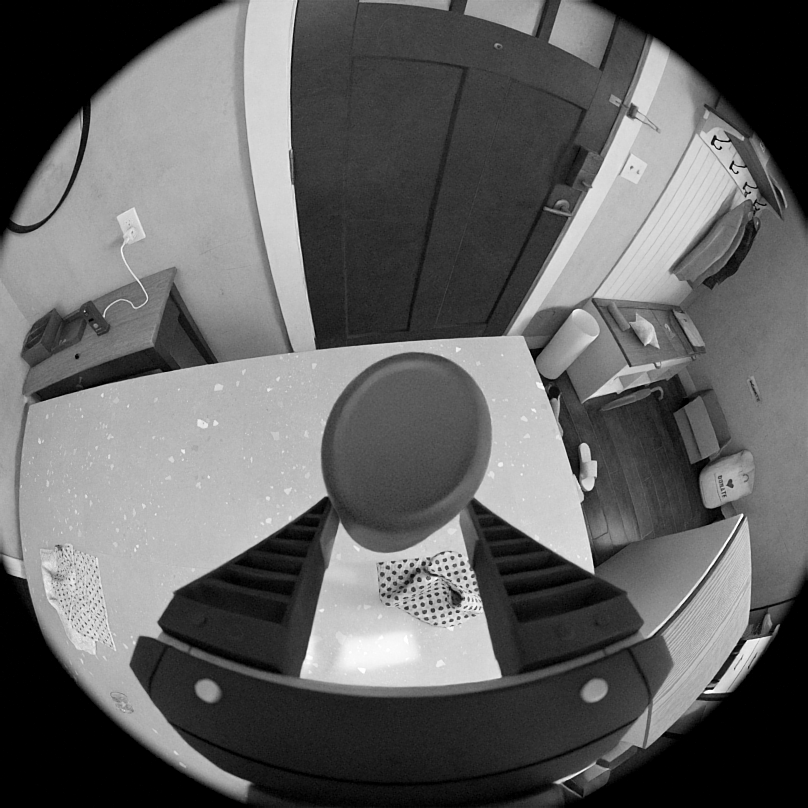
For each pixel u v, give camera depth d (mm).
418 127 558
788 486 713
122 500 418
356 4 183
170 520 432
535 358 1701
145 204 469
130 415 500
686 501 1409
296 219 727
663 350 1301
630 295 1396
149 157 358
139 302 610
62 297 500
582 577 70
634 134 501
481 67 387
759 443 1078
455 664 393
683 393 1827
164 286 642
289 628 55
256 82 318
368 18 232
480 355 678
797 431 678
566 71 358
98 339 541
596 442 1513
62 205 258
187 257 691
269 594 64
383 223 832
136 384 533
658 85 270
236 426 536
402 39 304
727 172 475
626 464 1476
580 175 670
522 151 646
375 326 1281
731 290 1188
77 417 459
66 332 524
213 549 429
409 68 392
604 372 1390
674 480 1468
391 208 787
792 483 673
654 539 1085
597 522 1309
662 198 749
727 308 1273
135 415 503
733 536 542
